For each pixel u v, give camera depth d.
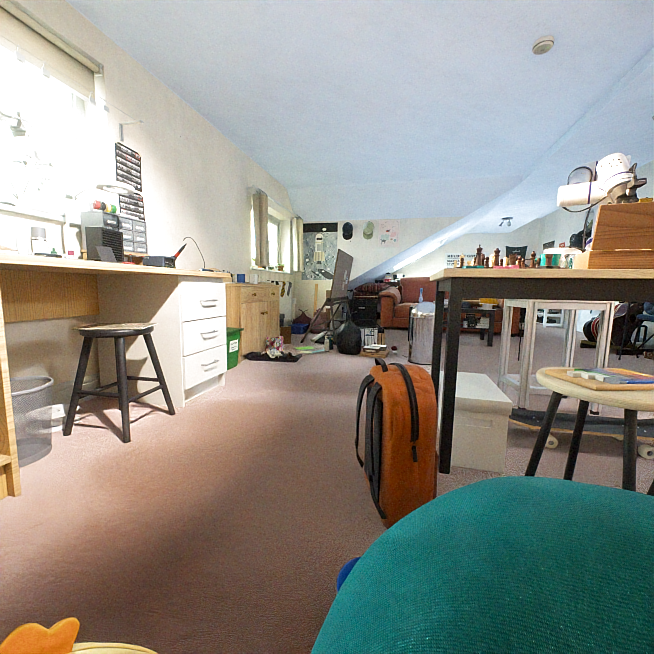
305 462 1.234
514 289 1.057
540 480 0.390
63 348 1.713
